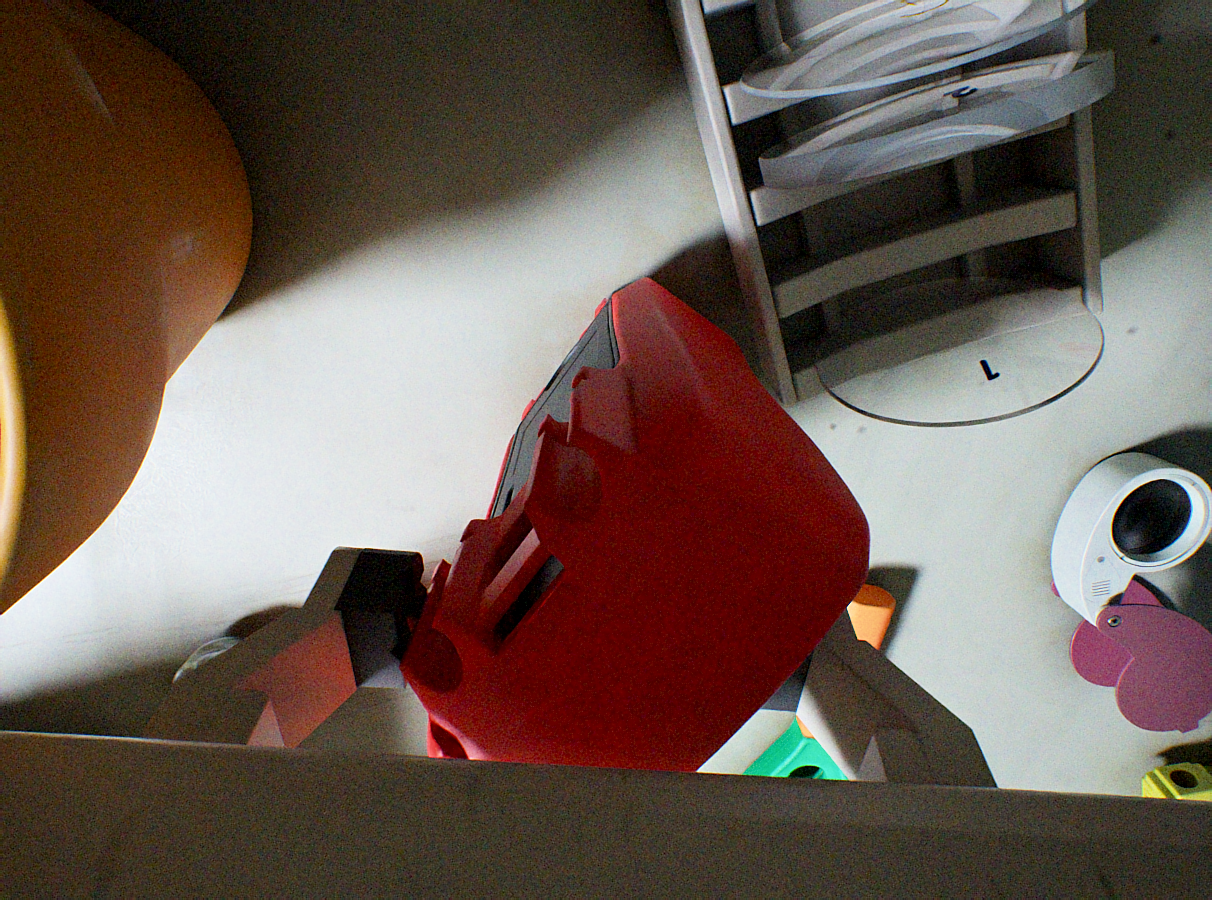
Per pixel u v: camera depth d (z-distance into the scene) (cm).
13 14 9.8
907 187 20.1
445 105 19.8
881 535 25.0
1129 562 23.1
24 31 9.8
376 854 7.5
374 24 19.0
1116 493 22.4
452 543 25.1
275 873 7.3
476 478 24.2
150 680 27.5
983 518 24.7
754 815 8.0
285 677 10.9
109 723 28.3
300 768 8.3
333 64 19.4
